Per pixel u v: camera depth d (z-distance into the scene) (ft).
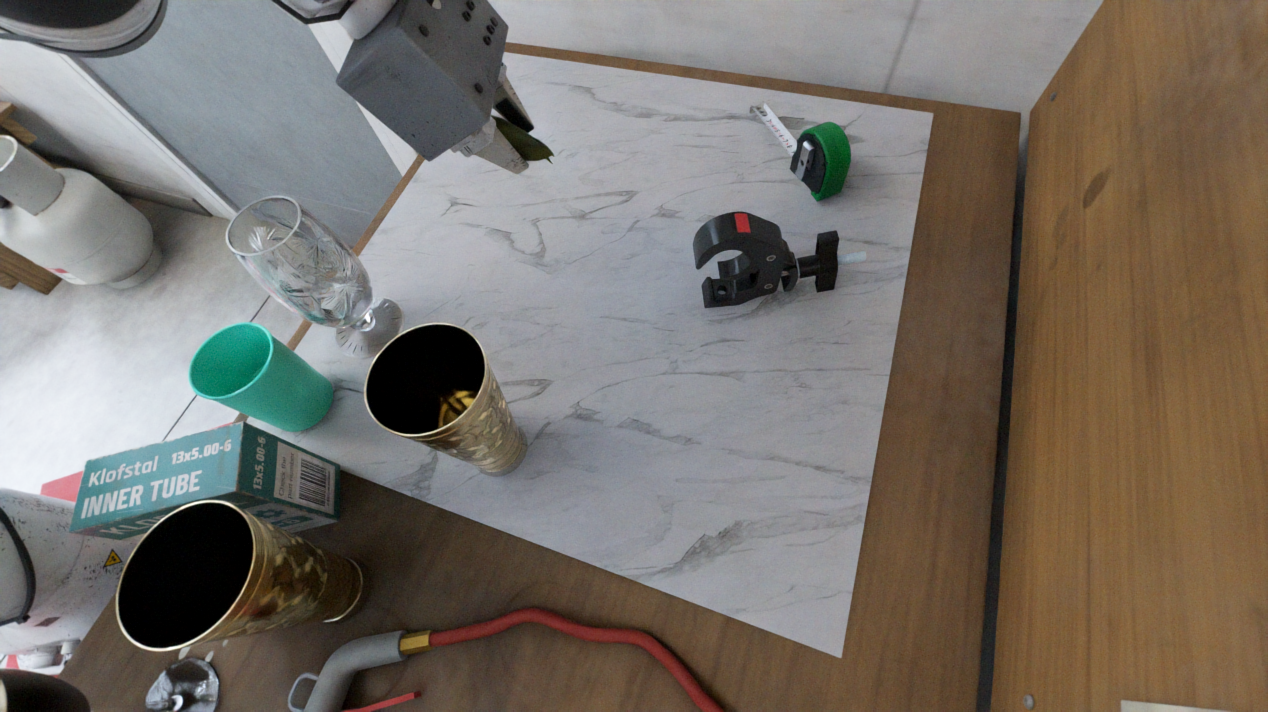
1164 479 0.932
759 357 1.704
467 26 1.124
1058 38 1.954
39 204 4.919
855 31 2.170
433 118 1.100
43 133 5.887
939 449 1.526
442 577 1.503
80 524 1.234
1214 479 0.836
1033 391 1.454
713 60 2.488
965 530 1.425
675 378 1.700
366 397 1.175
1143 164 1.244
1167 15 1.312
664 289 1.854
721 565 1.442
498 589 1.474
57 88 4.877
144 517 1.248
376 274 2.010
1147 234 1.160
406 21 0.965
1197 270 0.990
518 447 1.577
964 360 1.637
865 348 1.682
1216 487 0.828
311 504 1.486
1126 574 0.957
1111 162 1.382
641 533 1.499
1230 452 0.821
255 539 1.062
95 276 5.462
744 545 1.459
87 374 5.432
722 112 2.215
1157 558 0.901
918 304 1.737
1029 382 1.488
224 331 1.559
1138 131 1.300
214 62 3.785
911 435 1.551
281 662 1.445
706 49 2.453
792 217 1.938
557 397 1.711
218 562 1.242
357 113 3.741
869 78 2.316
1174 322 1.011
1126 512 0.999
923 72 2.218
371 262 2.039
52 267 5.261
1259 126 0.938
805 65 2.362
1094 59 1.636
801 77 2.416
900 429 1.562
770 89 2.255
